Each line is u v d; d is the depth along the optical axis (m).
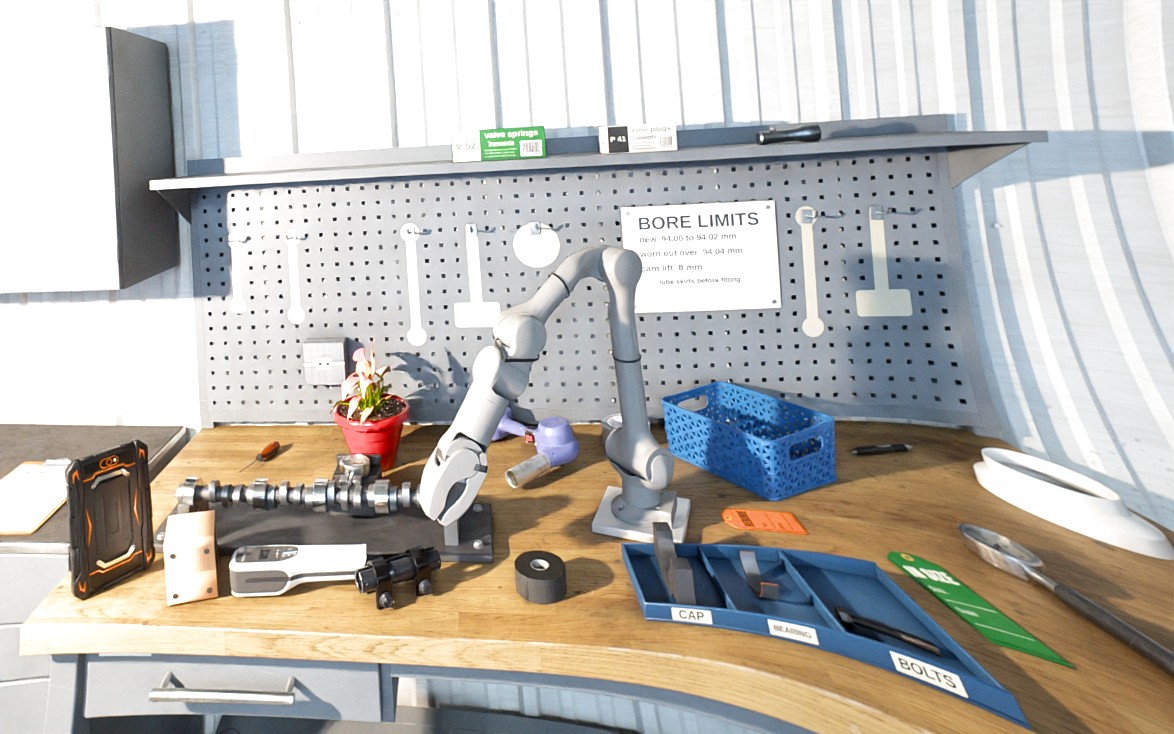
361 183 1.720
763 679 0.906
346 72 1.778
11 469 1.586
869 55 1.598
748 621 0.959
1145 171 1.539
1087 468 1.547
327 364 1.677
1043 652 1.023
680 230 1.605
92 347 1.872
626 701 1.658
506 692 1.697
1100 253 1.538
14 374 1.884
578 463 1.462
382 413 1.488
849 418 1.581
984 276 1.546
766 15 1.640
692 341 1.601
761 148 1.391
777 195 1.580
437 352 1.685
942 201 1.530
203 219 1.779
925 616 1.001
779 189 1.580
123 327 1.860
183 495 1.256
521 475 1.354
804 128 1.427
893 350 1.539
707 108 1.642
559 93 1.699
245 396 1.753
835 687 0.906
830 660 0.937
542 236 1.654
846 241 1.556
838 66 1.610
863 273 1.550
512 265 1.663
